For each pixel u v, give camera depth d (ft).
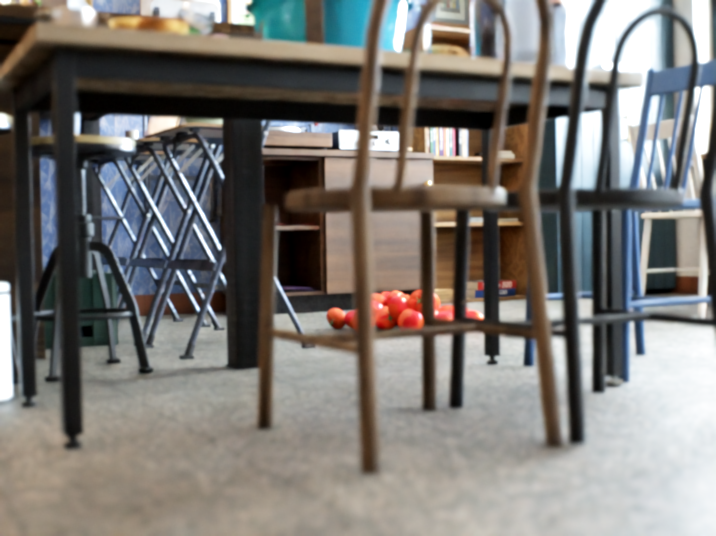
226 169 9.137
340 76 6.430
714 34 18.436
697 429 5.868
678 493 4.440
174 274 11.056
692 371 8.305
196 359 9.810
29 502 4.486
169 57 5.888
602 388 7.301
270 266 6.094
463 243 6.729
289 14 6.607
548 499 4.396
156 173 15.660
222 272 16.124
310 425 6.255
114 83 6.915
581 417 5.559
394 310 12.238
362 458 4.961
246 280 9.035
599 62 17.825
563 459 5.172
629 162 18.203
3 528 4.077
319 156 15.566
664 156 18.620
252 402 7.174
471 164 18.408
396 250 16.197
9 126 8.444
